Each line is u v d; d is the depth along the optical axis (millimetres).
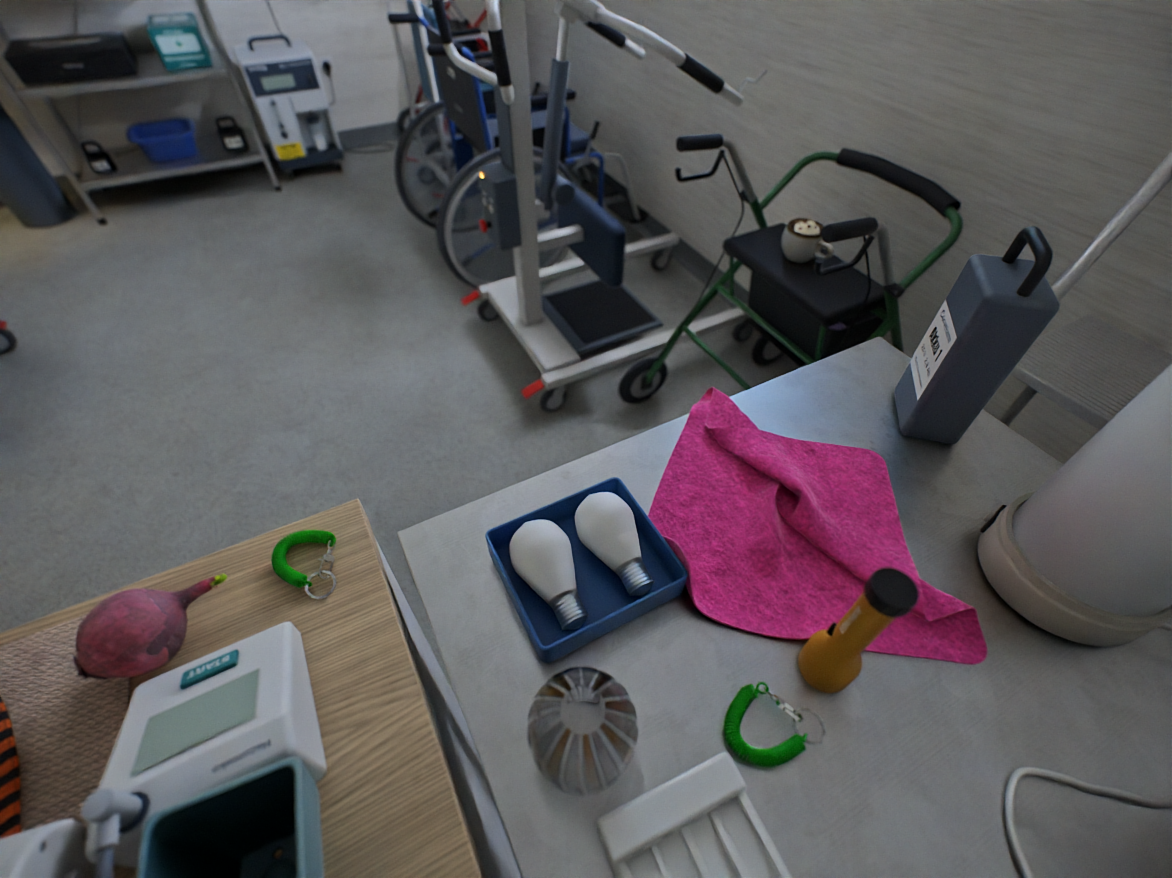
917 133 1470
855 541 563
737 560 558
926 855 401
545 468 1786
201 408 1966
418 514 1668
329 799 423
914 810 418
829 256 1366
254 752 378
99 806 331
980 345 560
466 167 1989
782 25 1715
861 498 608
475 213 2935
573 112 3025
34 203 2741
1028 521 504
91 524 1643
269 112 2919
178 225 2853
